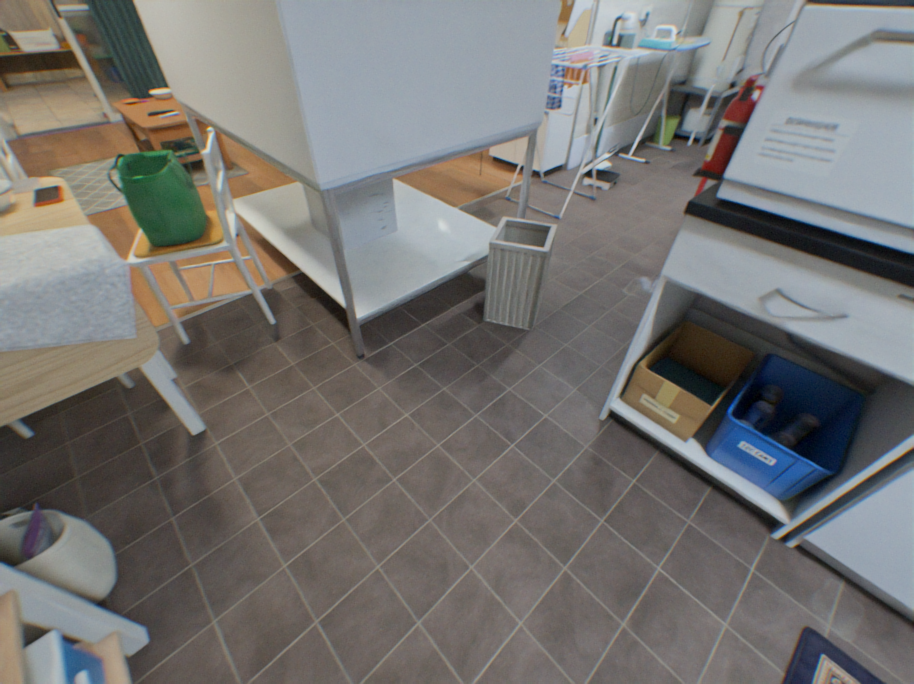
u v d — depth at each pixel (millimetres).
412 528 1248
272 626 1060
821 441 1286
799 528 1195
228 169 3494
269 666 999
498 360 1790
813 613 1084
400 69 1212
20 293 911
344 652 1020
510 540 1222
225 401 1616
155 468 1397
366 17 1076
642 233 2667
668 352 1643
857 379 1310
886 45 633
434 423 1539
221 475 1378
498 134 1633
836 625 1064
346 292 1541
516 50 1467
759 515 1280
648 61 3538
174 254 1592
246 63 1216
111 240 2585
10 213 1186
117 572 1155
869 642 1037
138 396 1634
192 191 1627
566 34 2768
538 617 1076
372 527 1250
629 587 1129
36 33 5708
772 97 757
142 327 1120
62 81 6343
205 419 1551
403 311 2048
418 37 1199
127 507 1295
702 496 1326
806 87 719
